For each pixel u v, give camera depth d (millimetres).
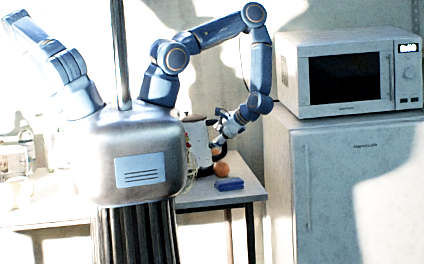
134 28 4171
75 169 3395
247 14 3506
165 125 3295
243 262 4470
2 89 4149
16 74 4144
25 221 3532
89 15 4133
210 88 4273
